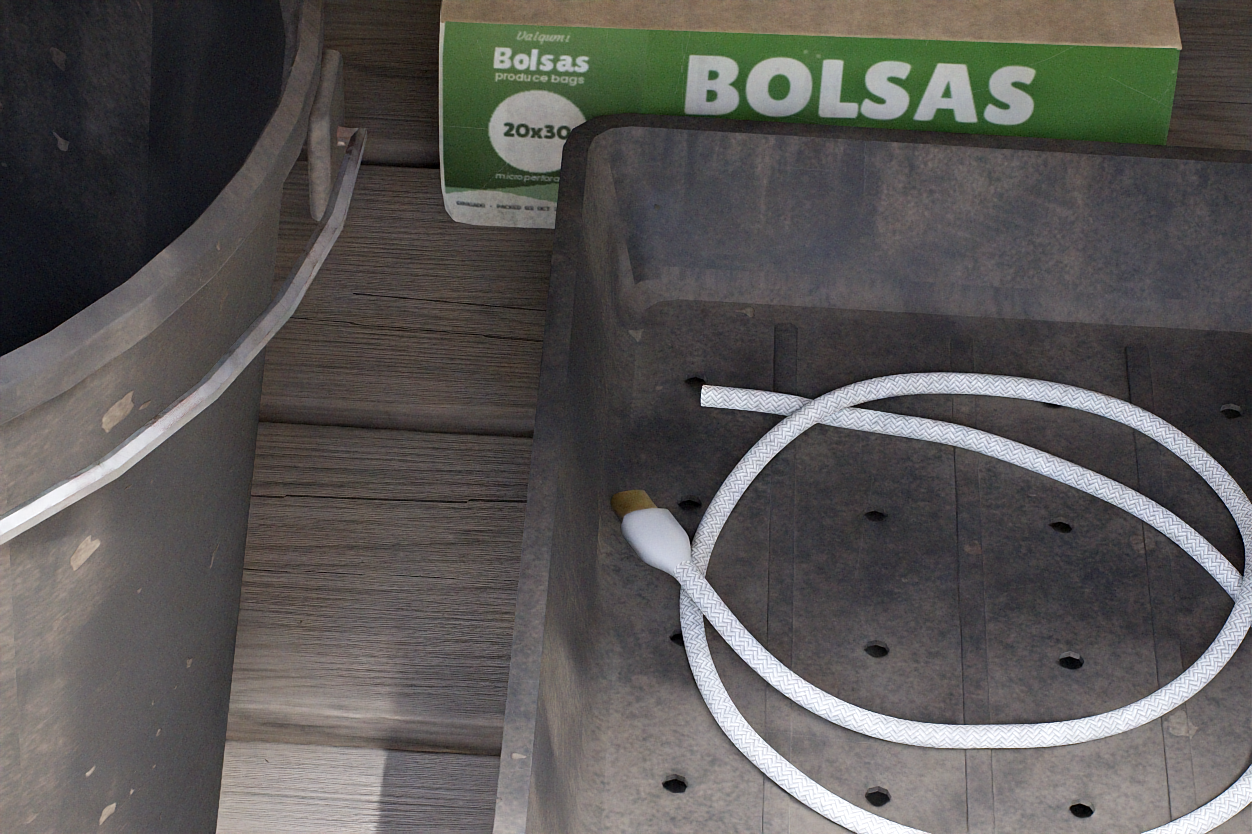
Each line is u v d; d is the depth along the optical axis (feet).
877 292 3.200
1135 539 2.967
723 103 3.341
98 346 2.011
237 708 2.942
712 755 2.754
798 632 2.865
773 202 3.159
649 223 3.175
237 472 2.385
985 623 2.877
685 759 2.750
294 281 2.147
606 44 3.296
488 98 3.342
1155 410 3.099
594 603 2.858
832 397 3.035
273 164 2.136
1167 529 2.953
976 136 3.135
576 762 2.698
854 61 3.307
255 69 2.430
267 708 2.941
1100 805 2.728
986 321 3.187
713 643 2.851
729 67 3.312
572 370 2.886
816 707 2.769
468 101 3.346
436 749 2.962
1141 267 3.176
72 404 2.057
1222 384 3.130
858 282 3.196
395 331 3.327
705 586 2.827
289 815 2.846
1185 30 3.770
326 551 3.089
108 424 2.106
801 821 2.703
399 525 3.118
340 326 3.330
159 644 2.349
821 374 3.120
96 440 2.105
